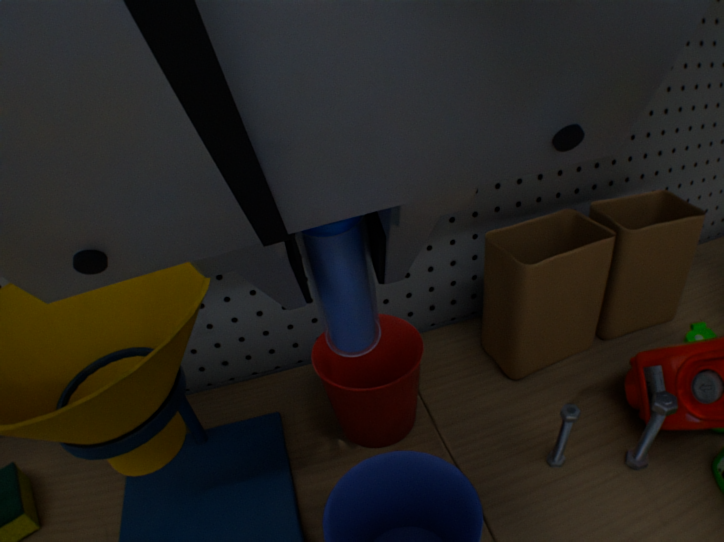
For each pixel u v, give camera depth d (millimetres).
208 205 67
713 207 508
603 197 451
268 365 459
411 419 361
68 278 74
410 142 66
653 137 425
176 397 229
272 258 98
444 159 72
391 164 70
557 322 375
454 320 488
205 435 381
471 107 62
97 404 155
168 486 345
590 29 51
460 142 69
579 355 410
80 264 68
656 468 293
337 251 128
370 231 131
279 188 68
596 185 440
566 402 367
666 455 300
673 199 395
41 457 391
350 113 57
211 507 324
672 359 285
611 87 64
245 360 448
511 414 368
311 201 74
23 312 240
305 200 73
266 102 52
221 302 407
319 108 55
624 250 361
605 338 417
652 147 432
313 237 122
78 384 248
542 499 297
